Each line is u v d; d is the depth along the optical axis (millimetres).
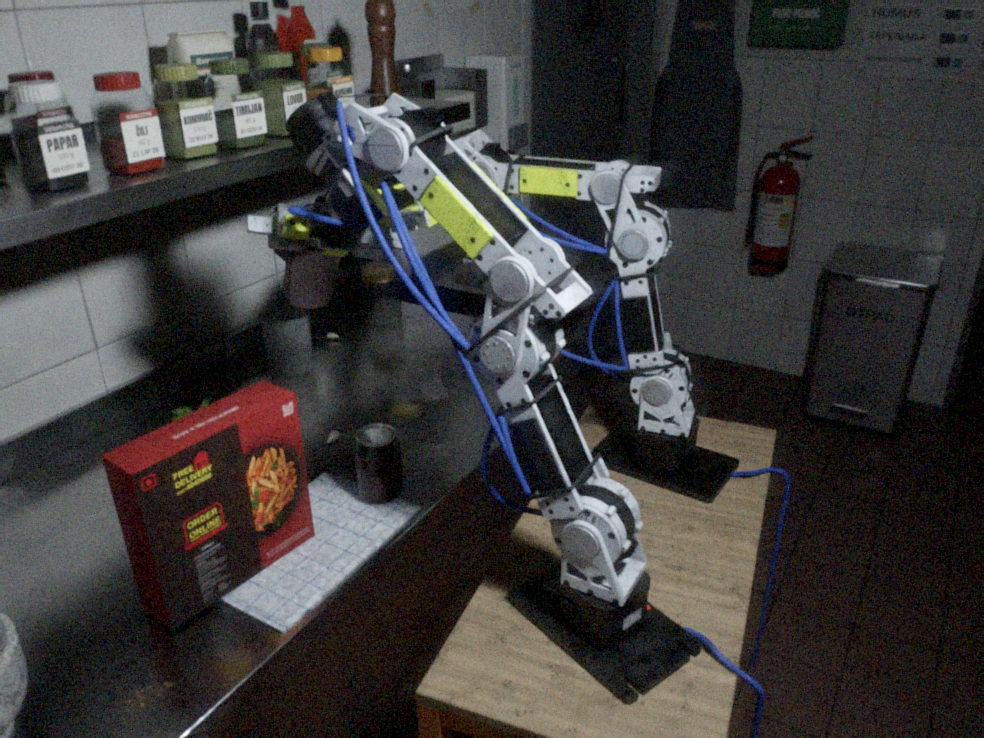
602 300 1134
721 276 3353
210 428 873
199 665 846
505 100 1955
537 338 807
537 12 2439
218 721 805
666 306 3539
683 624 945
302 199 1593
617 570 907
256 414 903
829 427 2968
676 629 925
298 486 988
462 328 1651
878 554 2312
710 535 1095
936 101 2706
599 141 3057
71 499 1120
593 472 895
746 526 1111
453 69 1885
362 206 800
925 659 1952
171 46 1157
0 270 1105
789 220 2981
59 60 1112
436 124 813
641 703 842
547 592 984
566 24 2619
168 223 1331
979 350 3551
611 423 1372
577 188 1087
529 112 2320
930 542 2357
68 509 1099
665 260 3457
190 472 849
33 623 902
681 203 3252
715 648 893
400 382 1435
